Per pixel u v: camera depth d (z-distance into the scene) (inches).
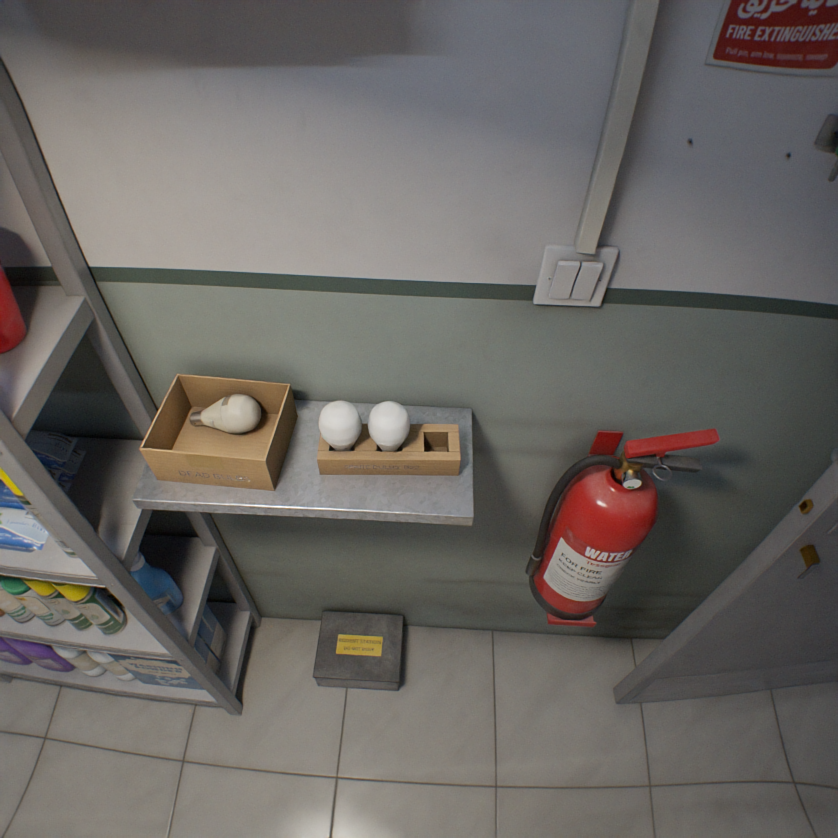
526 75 21.54
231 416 33.06
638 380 33.73
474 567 54.01
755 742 57.86
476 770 57.11
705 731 58.94
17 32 20.76
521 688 62.19
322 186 25.54
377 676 59.29
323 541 51.65
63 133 23.92
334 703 61.06
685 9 19.08
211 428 35.03
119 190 26.12
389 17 20.22
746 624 43.07
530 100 22.25
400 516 31.84
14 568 34.26
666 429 37.00
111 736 58.09
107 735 58.12
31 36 20.82
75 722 58.71
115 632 45.54
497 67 21.39
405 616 64.39
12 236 28.16
